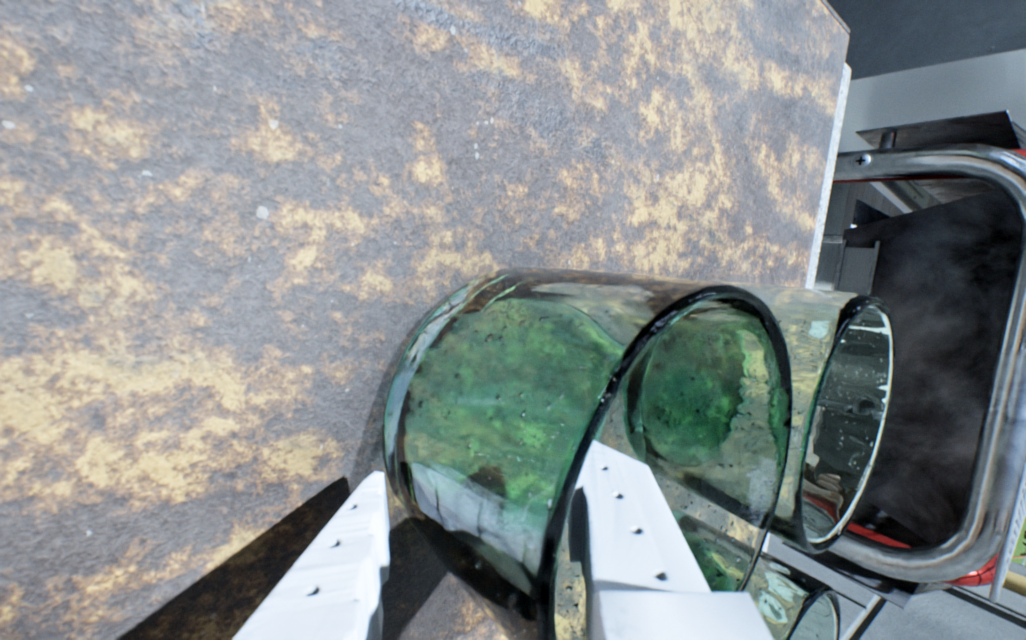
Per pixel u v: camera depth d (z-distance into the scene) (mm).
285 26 91
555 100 136
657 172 171
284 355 100
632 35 152
